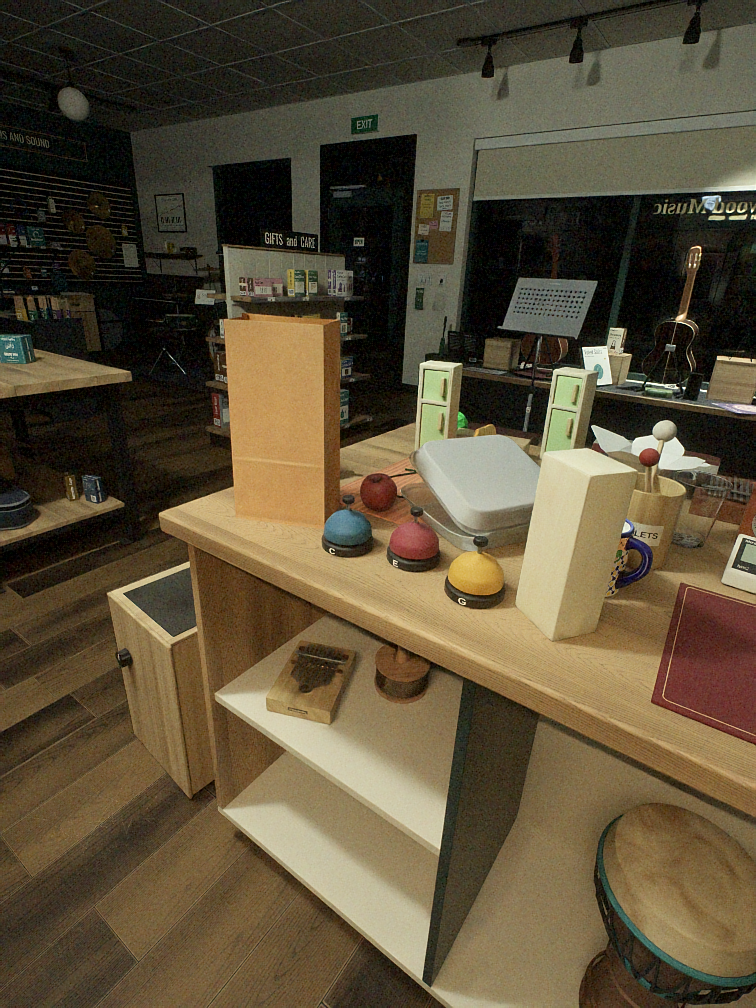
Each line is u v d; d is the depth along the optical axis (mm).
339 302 4184
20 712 1545
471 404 4877
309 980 992
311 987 982
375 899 1026
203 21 3935
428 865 1090
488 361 5027
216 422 3897
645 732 498
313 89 5298
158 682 1217
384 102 5187
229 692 1060
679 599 705
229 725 1122
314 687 1036
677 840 747
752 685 558
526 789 1155
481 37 3969
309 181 5953
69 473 2401
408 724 1005
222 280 7354
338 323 816
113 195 7424
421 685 1057
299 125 5811
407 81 4954
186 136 6815
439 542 835
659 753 491
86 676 1690
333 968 1010
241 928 1065
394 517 906
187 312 7228
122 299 7926
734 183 3895
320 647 1135
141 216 7800
